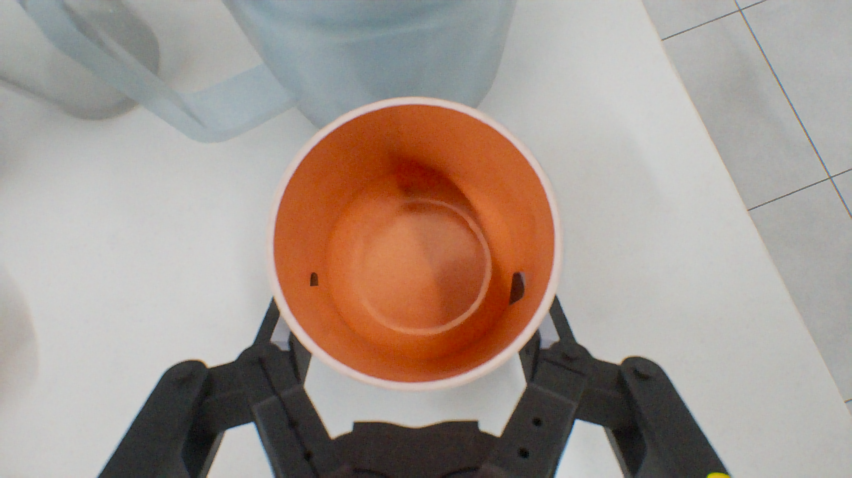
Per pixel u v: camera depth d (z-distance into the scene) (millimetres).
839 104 949
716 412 189
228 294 201
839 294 896
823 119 945
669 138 206
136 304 201
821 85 955
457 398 192
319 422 103
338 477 90
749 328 194
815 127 943
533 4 216
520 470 94
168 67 216
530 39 214
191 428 124
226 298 200
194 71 215
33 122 214
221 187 207
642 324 195
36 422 195
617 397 123
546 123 208
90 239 205
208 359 197
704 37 976
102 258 204
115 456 101
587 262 199
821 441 187
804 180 929
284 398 109
